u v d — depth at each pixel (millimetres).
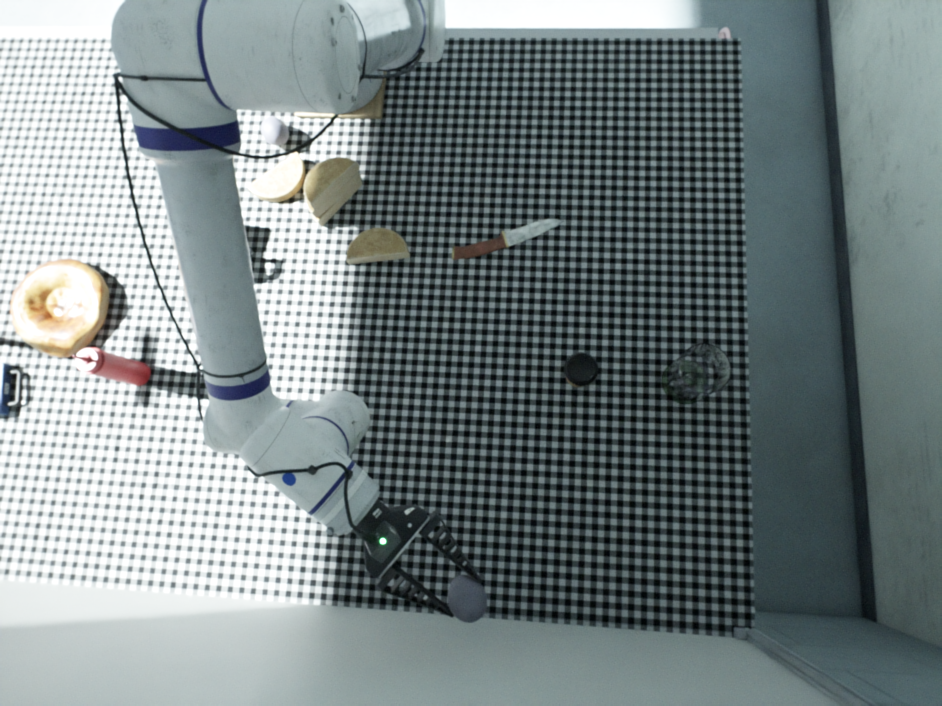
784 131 2344
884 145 1952
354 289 1392
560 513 1264
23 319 1382
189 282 887
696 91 1427
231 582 1284
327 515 901
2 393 1378
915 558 1745
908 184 1822
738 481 1251
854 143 2136
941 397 1652
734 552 1225
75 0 2699
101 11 2678
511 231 1386
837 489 2078
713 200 1372
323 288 1397
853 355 2092
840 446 2105
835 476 2087
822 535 2053
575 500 1267
